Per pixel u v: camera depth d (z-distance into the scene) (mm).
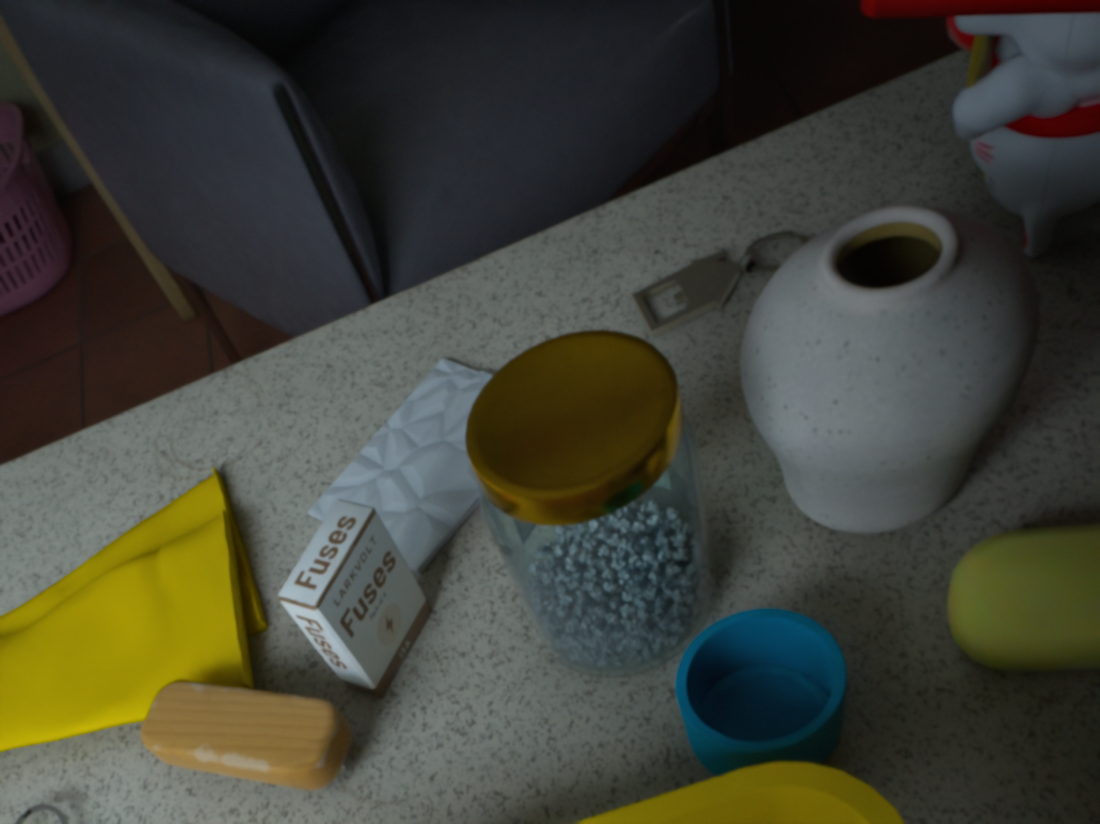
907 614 395
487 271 548
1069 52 350
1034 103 374
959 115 385
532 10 1367
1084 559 354
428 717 442
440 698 444
